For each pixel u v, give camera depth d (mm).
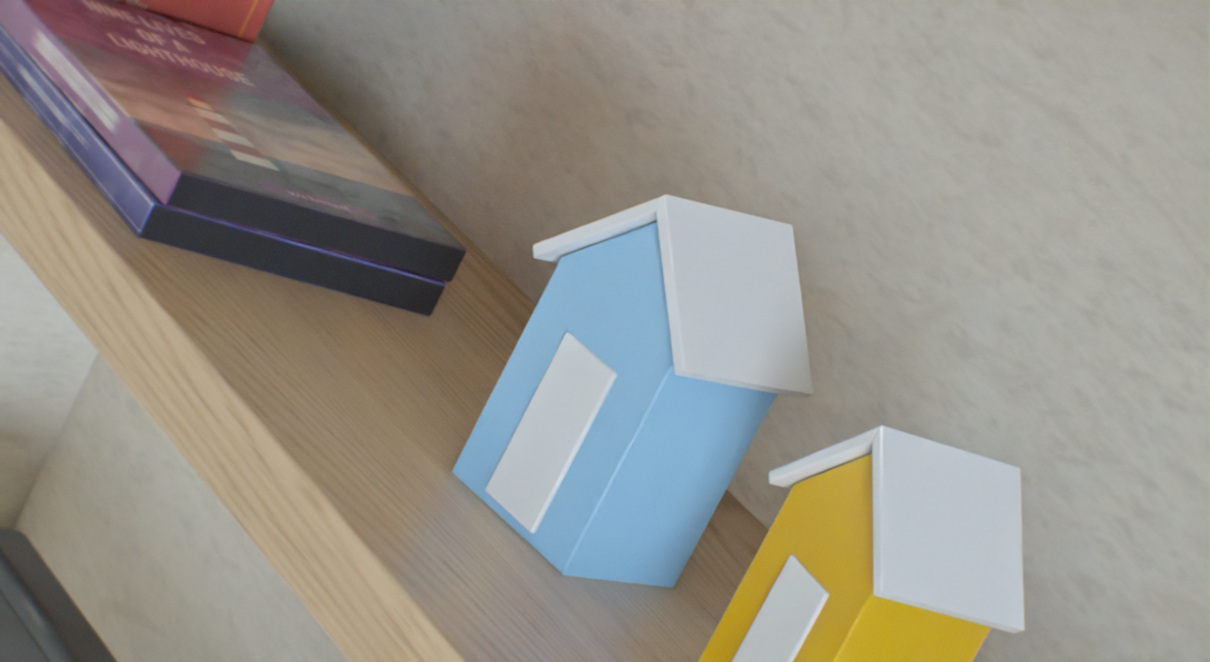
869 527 1053
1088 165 1216
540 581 1129
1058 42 1239
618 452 1135
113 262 1228
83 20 1374
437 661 1045
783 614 1073
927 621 1060
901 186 1284
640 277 1139
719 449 1163
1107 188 1207
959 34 1277
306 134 1377
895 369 1267
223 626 1552
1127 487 1173
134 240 1252
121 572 1622
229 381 1163
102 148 1289
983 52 1266
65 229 1257
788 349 1159
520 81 1469
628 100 1413
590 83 1434
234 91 1385
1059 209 1222
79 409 1679
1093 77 1223
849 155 1308
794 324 1165
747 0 1370
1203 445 1152
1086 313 1203
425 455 1189
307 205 1287
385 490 1138
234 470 1146
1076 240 1213
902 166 1286
